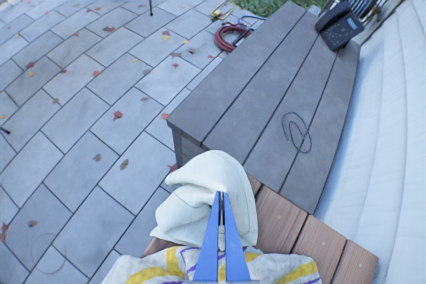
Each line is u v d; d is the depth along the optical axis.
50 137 1.050
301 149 0.641
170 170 1.132
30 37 1.309
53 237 0.850
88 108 1.177
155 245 0.252
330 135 0.691
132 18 1.582
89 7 1.564
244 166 0.580
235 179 0.254
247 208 0.267
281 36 0.871
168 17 1.661
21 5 1.448
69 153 1.043
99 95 1.228
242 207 0.248
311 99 0.741
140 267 0.212
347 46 0.983
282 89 0.729
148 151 1.153
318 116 0.714
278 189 0.572
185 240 0.249
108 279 0.211
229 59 0.737
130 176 1.075
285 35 0.881
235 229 0.141
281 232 0.291
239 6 1.936
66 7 1.521
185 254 0.218
